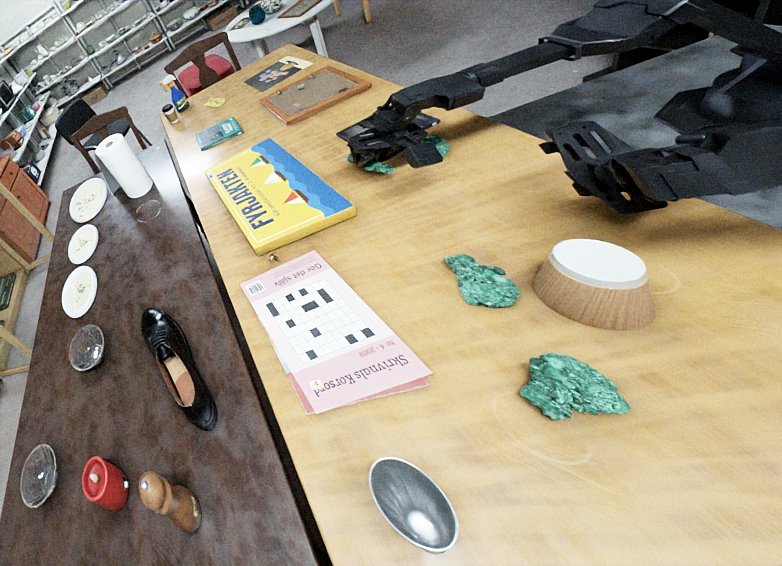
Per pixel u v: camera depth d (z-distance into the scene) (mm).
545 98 808
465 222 657
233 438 615
